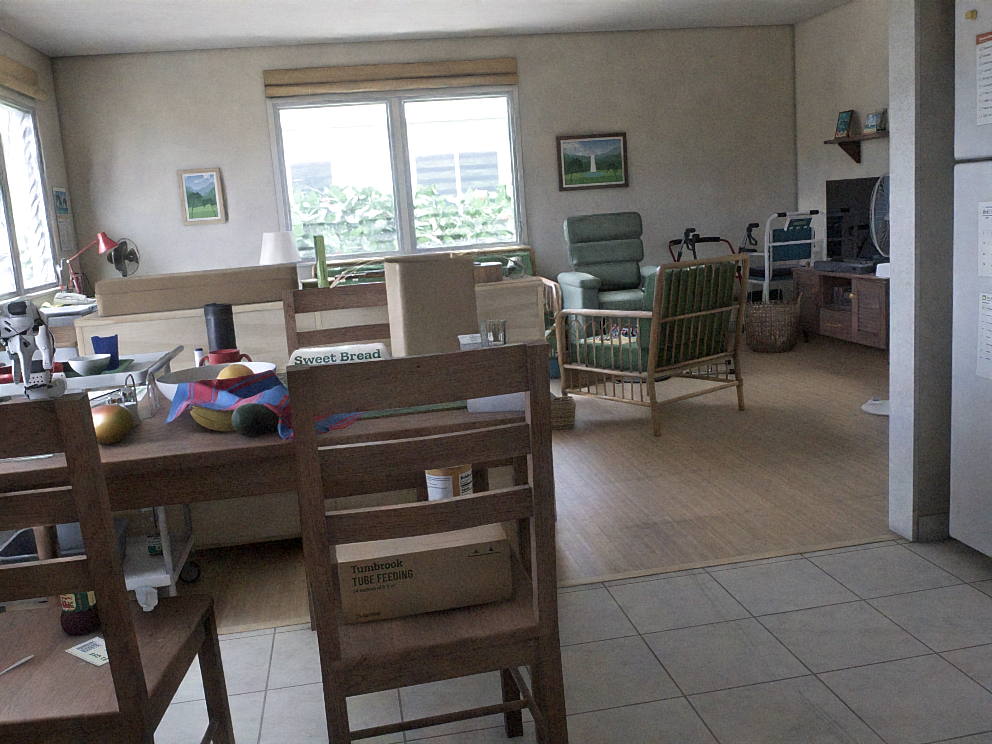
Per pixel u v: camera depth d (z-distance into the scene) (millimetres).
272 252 6555
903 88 2757
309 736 2096
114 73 6503
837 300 6434
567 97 7082
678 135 7279
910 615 2462
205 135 6675
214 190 6729
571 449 4376
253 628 2672
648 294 4456
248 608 2824
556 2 5919
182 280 3047
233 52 6618
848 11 6520
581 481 3866
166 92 6583
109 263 6701
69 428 1255
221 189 6732
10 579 1309
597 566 2957
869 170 6473
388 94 6839
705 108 7282
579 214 7244
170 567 2688
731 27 7214
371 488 2627
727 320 4806
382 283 2984
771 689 2152
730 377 5781
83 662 1545
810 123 7205
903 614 2471
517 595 1694
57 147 6385
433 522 1468
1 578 1306
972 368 2688
